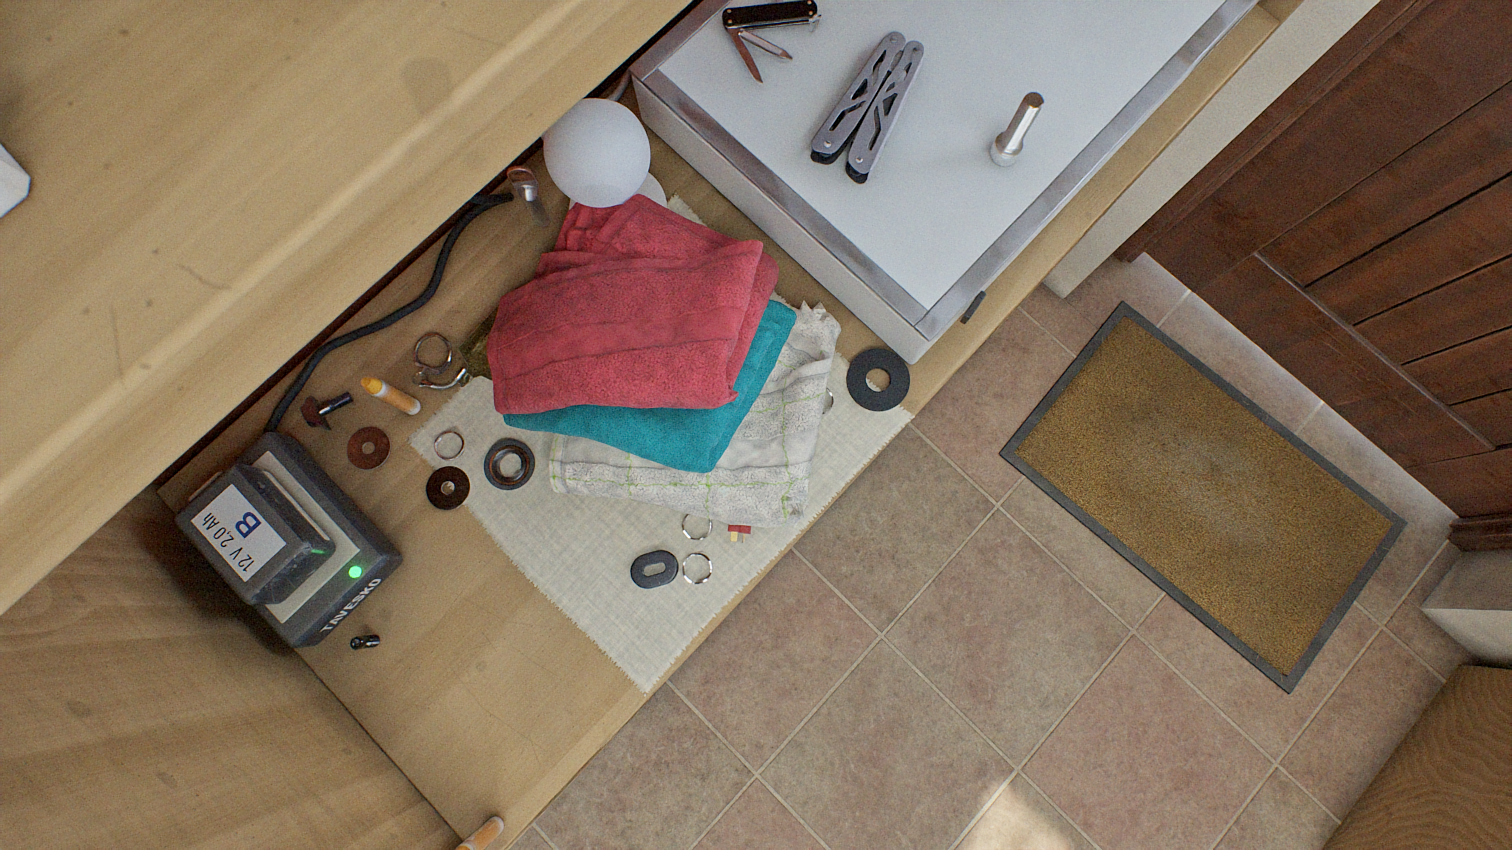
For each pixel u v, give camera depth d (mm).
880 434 557
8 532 113
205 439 568
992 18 550
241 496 472
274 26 121
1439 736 1278
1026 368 1460
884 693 1344
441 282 578
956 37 547
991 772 1319
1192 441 1423
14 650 343
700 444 489
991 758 1324
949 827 1302
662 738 1328
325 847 399
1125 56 544
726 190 574
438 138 122
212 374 121
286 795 407
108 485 121
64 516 119
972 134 532
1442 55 889
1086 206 593
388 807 470
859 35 547
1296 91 1000
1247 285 1364
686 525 543
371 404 560
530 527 542
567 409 513
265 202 116
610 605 532
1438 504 1413
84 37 121
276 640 519
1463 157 960
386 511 545
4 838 275
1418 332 1189
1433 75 910
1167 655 1359
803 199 522
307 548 469
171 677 409
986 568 1387
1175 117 608
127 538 477
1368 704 1344
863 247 515
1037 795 1313
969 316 532
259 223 115
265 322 122
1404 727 1337
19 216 115
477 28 121
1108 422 1429
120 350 111
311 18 122
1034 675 1351
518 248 584
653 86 537
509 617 531
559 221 589
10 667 334
